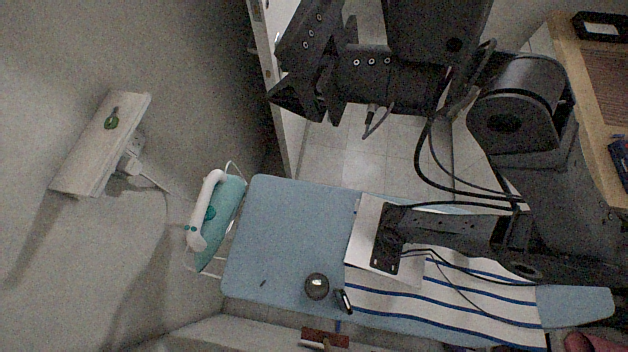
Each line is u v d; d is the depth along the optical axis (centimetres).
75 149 45.1
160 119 66.6
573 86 90.2
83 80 45.2
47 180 42.1
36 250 42.3
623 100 87.5
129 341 69.3
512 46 133.9
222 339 92.7
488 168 132.6
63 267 47.4
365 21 236.3
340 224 72.0
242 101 120.4
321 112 29.9
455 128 176.7
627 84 90.4
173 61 67.8
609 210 26.3
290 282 65.9
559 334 94.0
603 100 87.5
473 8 16.4
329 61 25.4
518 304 64.0
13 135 36.6
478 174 140.5
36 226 41.6
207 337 91.5
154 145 66.0
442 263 67.9
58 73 41.0
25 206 39.6
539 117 18.7
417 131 188.1
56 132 42.2
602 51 96.9
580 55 96.1
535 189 23.7
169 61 66.2
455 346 121.6
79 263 50.5
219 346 84.3
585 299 64.6
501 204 118.4
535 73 19.5
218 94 95.7
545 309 63.7
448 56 19.7
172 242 81.9
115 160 44.8
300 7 21.7
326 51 24.9
